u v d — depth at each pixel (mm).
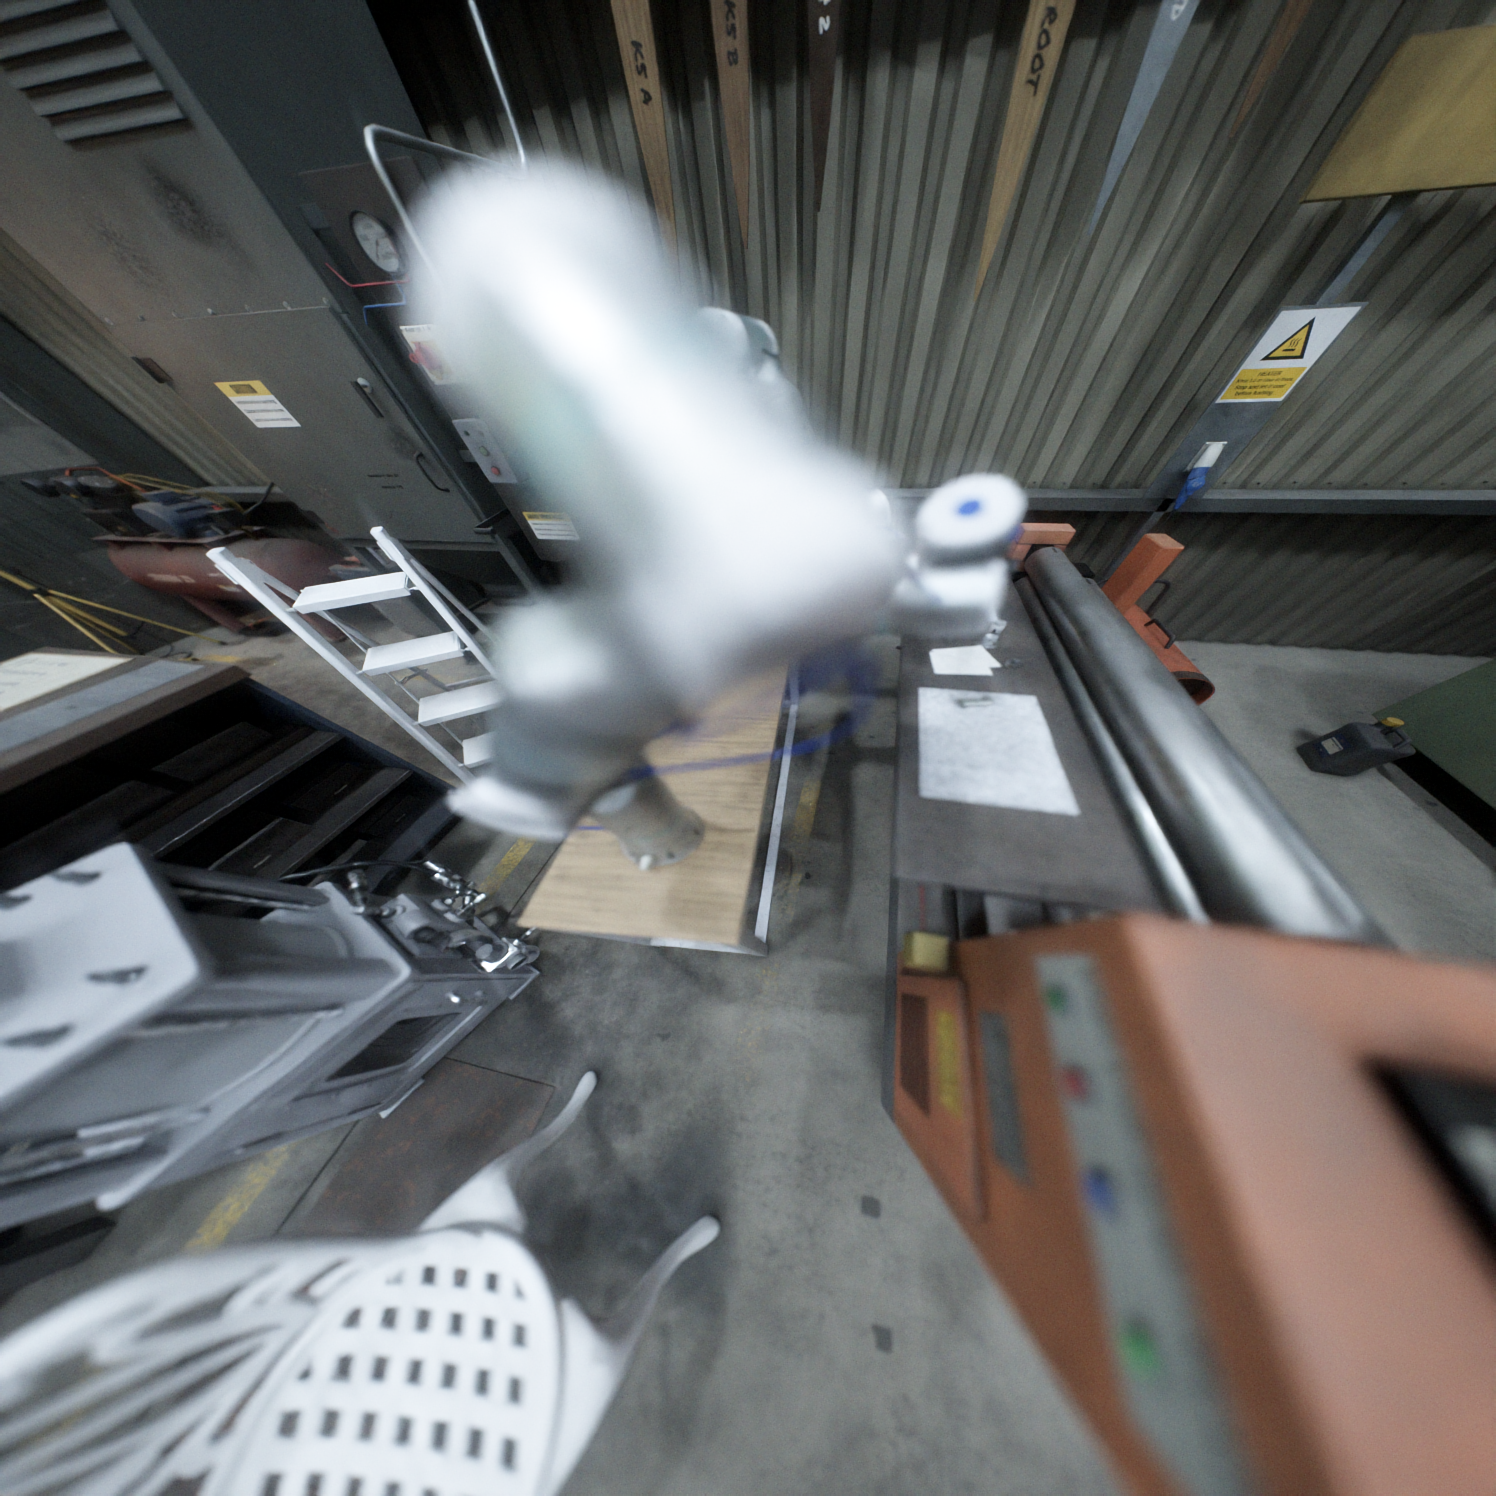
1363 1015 251
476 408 128
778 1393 675
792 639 131
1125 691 665
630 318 100
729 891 660
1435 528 1710
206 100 803
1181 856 529
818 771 1709
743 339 602
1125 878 506
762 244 1340
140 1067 536
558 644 161
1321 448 1539
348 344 1095
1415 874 1293
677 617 113
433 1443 653
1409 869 1306
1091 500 1682
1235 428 1409
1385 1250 186
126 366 2036
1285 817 567
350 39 974
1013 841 550
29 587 2137
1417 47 836
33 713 771
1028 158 1131
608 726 186
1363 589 1955
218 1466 443
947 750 678
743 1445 644
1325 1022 249
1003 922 1045
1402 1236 189
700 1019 1069
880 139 1133
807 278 1397
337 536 1715
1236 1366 187
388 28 1115
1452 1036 242
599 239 104
